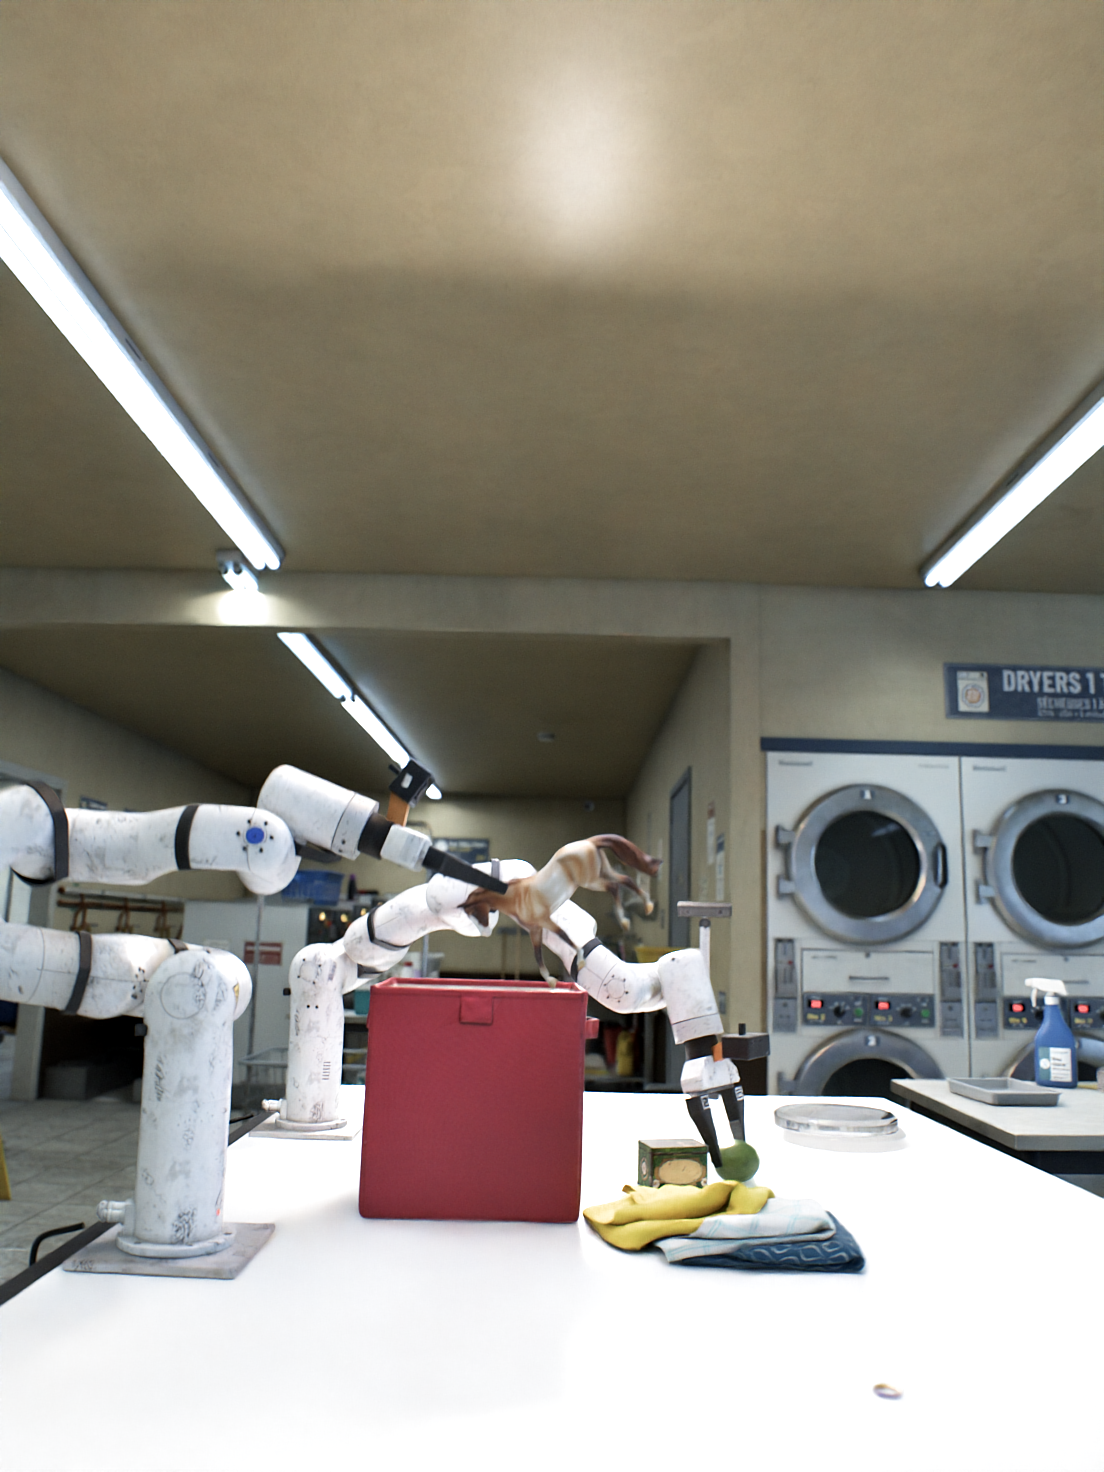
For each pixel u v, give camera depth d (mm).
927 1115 2480
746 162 2015
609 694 6611
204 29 1727
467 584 4466
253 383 2916
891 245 2245
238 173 2080
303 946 7074
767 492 3546
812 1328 956
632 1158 1693
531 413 3052
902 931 4146
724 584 4458
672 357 2729
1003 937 4179
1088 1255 1187
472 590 4461
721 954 4413
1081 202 2078
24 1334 872
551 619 4435
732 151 1987
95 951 1146
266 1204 1336
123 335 2646
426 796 11556
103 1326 901
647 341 2658
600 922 11293
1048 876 4907
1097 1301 1030
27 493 3706
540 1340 914
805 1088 4039
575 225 2220
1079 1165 1928
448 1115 1308
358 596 4460
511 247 2300
